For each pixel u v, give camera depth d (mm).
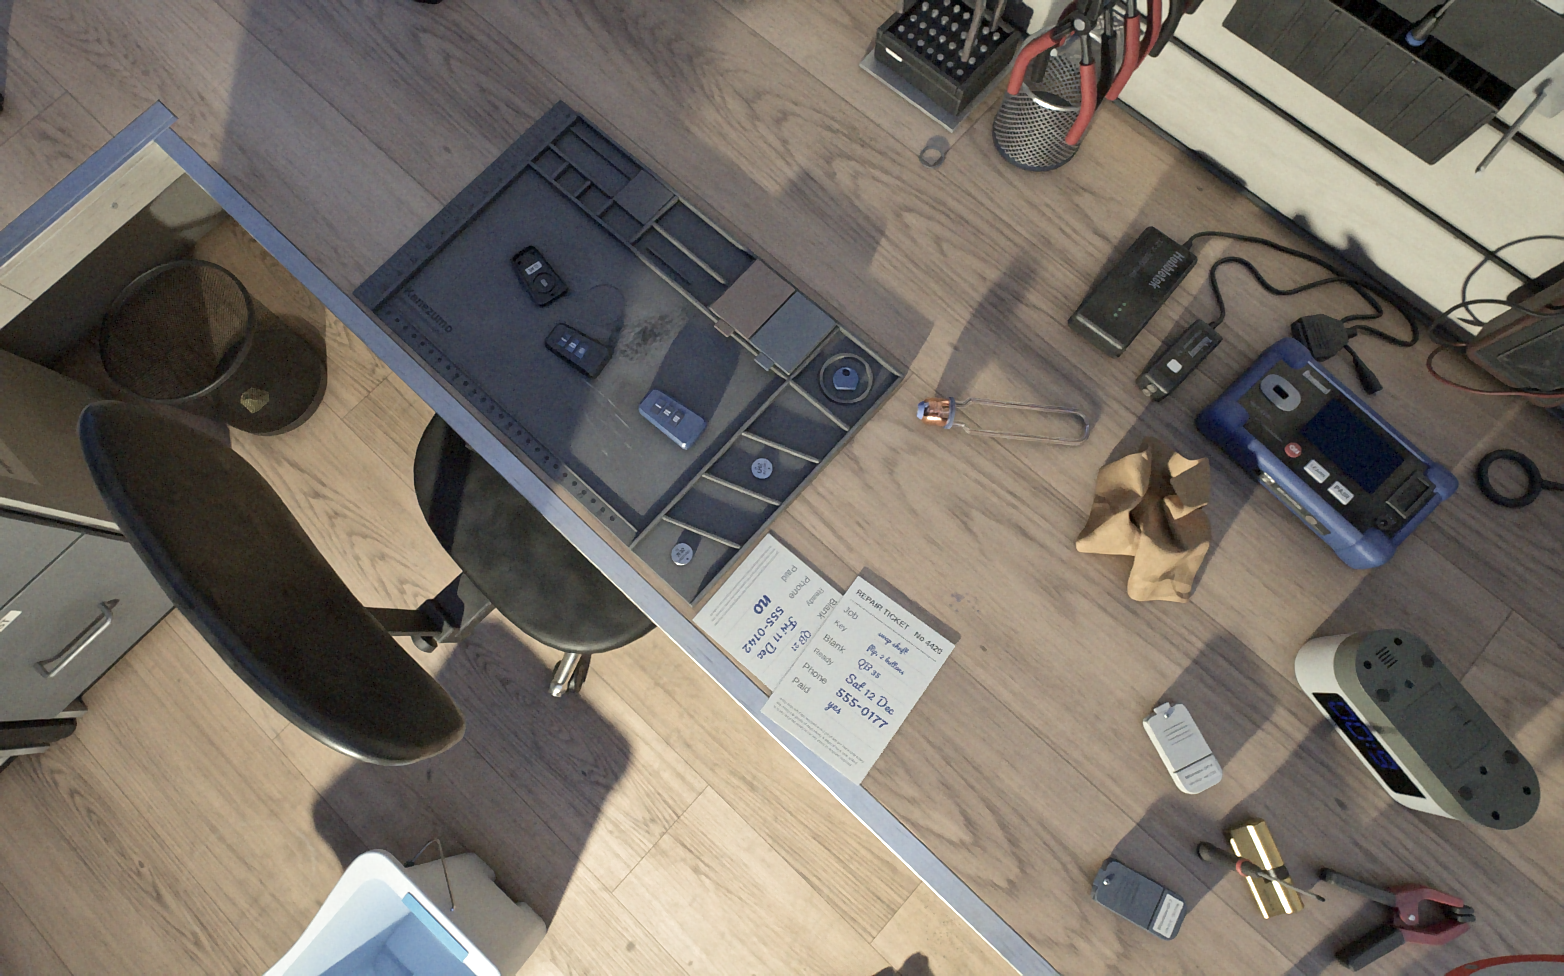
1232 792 730
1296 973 696
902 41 863
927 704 755
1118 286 807
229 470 858
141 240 1713
